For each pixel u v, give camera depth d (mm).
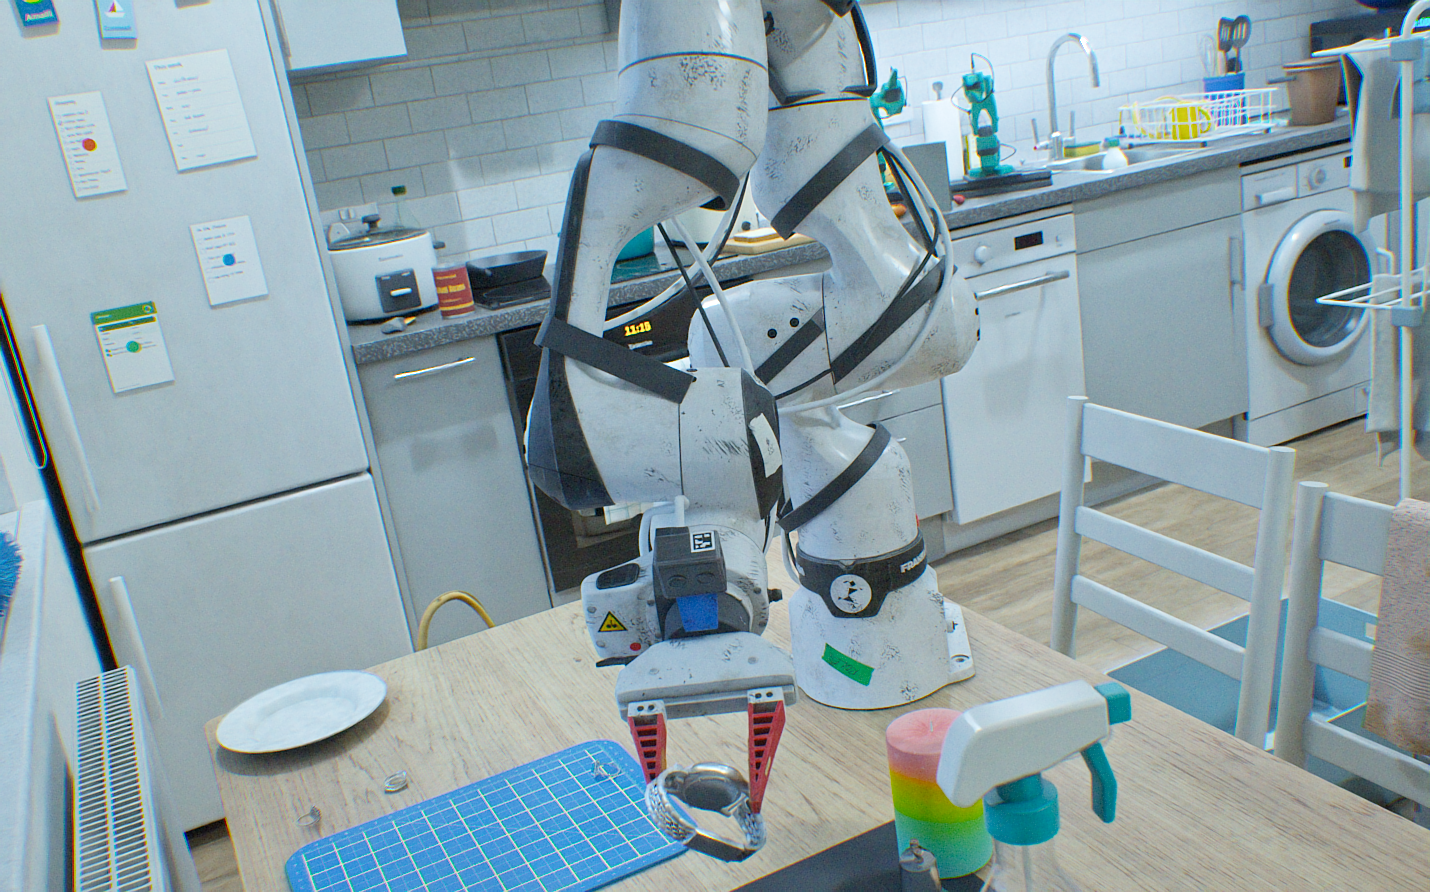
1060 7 3913
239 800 1198
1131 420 1542
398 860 1054
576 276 921
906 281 1087
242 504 2539
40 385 2322
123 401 2387
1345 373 3958
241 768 1259
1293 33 4351
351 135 3084
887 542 1154
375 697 1329
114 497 2412
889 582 1158
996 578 3289
